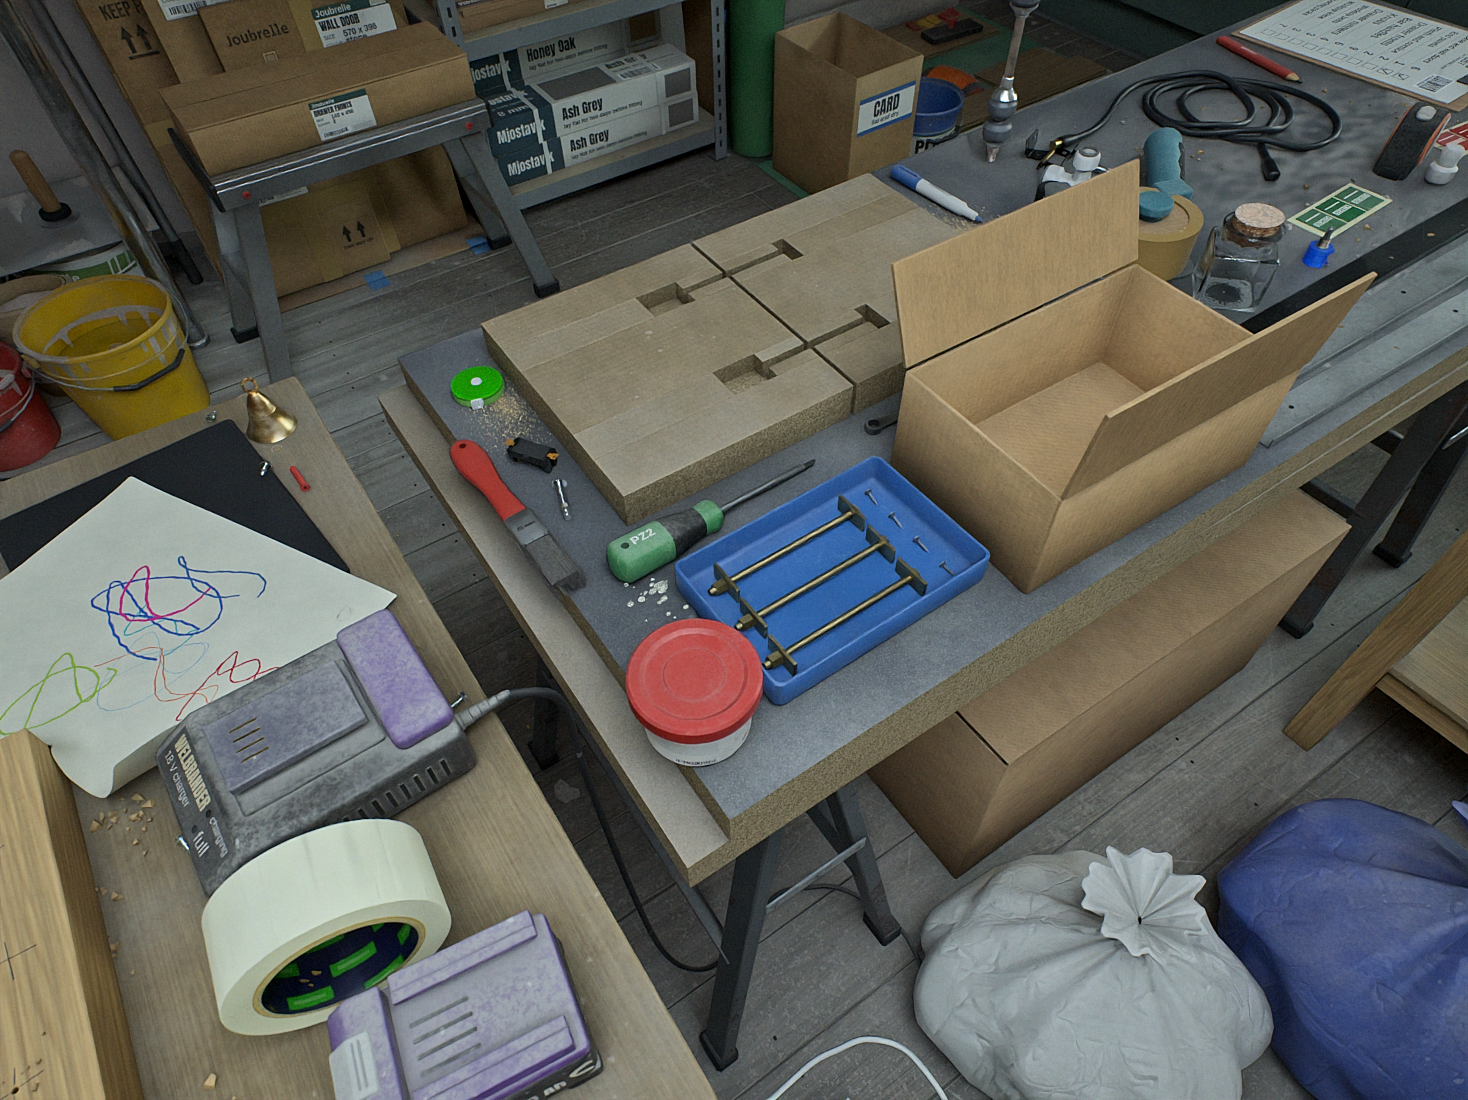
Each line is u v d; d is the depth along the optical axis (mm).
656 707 611
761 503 809
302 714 577
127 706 660
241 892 471
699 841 658
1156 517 791
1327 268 1006
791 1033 1275
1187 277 1002
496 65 2434
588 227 2537
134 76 2030
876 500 803
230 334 2264
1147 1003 1038
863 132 2375
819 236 999
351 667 608
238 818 555
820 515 794
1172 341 832
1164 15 2910
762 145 2717
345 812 568
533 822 604
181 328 2183
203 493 788
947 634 719
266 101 1784
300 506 777
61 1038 491
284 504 778
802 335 894
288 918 457
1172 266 977
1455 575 1195
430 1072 465
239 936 460
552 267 2424
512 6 2196
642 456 794
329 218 2301
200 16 1984
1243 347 626
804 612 730
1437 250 1021
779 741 664
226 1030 532
